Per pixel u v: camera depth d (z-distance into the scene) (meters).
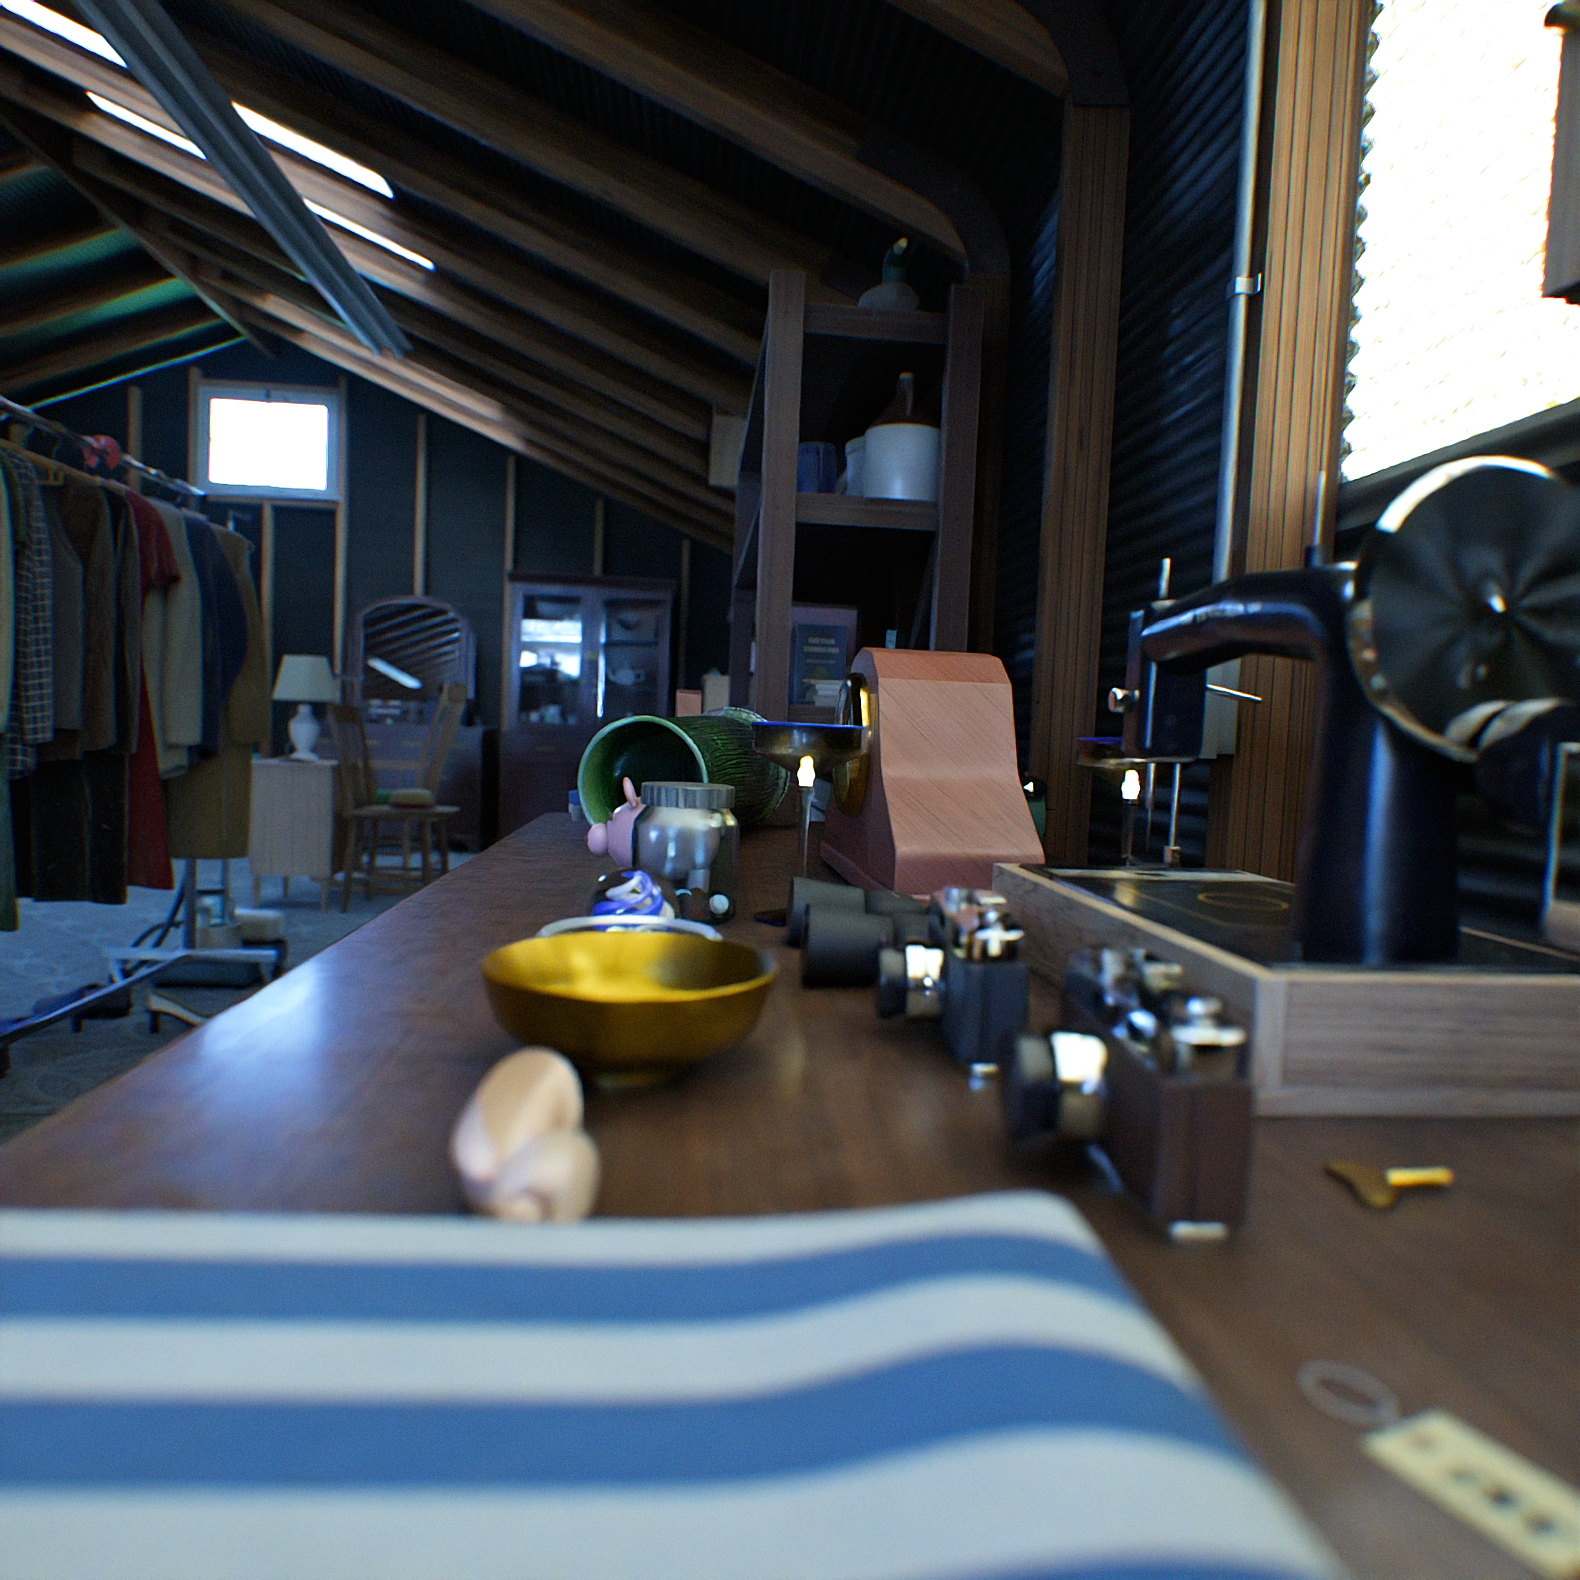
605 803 1.393
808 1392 0.211
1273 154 1.040
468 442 7.447
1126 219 1.637
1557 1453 0.257
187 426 7.261
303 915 4.732
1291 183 1.044
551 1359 0.223
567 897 1.002
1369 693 0.490
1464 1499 0.239
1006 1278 0.242
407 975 0.679
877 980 0.578
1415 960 0.521
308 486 7.284
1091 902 0.685
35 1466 0.185
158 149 4.308
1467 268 0.897
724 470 4.892
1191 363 1.408
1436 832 0.533
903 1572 0.165
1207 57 1.388
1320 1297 0.327
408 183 3.260
